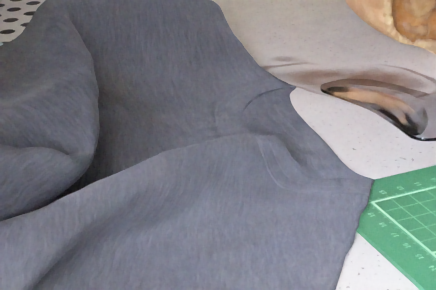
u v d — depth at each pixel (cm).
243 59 59.1
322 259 38.6
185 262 38.4
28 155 39.8
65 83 45.0
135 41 53.6
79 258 37.0
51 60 47.9
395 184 44.6
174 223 40.5
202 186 41.7
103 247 37.9
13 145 42.8
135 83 52.4
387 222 41.3
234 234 40.8
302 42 65.2
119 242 38.5
